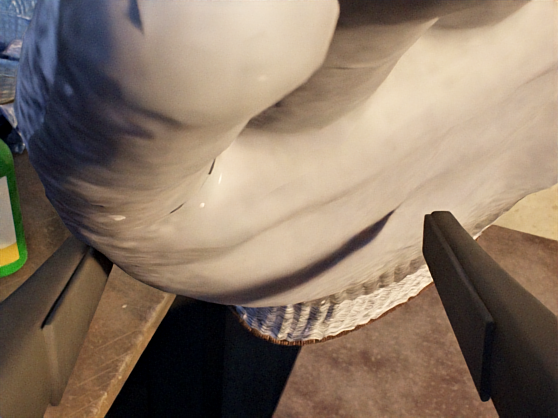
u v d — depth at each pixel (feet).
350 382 1.619
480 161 0.511
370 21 0.221
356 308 0.739
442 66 0.344
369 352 1.678
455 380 1.641
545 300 1.822
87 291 0.406
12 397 0.300
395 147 0.350
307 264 0.447
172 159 0.212
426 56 0.343
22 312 0.349
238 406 2.758
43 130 0.235
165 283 0.421
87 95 0.179
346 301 0.678
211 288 0.426
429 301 1.795
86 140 0.212
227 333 2.564
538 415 0.290
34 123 0.242
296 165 0.340
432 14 0.206
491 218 0.661
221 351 2.409
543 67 0.372
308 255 0.435
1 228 1.279
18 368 0.312
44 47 0.194
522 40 0.355
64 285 0.382
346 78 0.269
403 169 0.420
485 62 0.351
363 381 1.623
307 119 0.313
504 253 1.925
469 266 0.401
